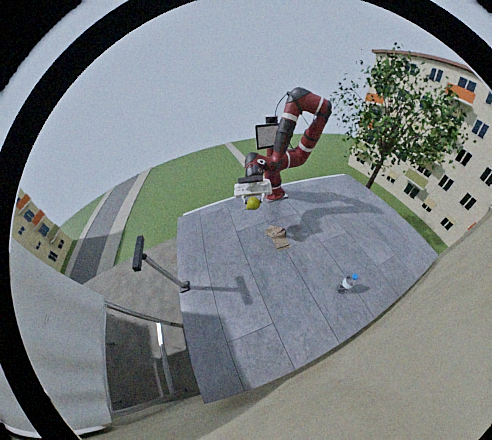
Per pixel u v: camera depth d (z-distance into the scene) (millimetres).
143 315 983
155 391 929
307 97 482
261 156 696
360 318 648
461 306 225
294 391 433
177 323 1363
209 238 927
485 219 483
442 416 66
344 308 679
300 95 476
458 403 63
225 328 625
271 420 282
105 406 274
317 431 178
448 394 86
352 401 223
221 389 475
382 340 443
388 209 1148
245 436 230
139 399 836
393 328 473
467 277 297
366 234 959
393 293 712
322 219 1031
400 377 200
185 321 631
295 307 687
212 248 881
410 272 785
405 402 133
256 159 679
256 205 679
